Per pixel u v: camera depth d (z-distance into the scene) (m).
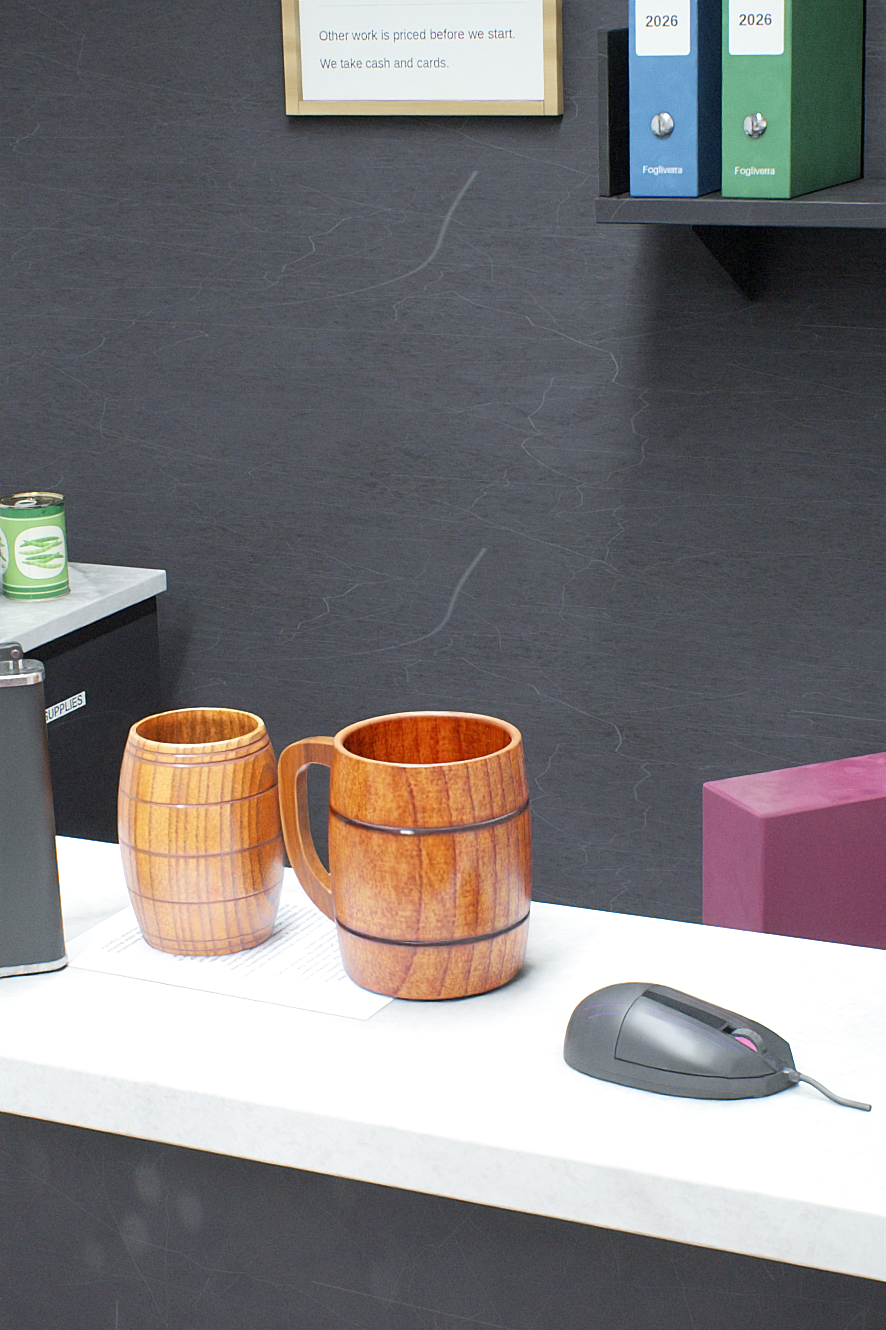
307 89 2.909
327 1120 1.061
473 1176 1.037
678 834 2.959
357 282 2.953
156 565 3.168
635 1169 1.004
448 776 1.135
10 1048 1.129
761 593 2.840
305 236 2.966
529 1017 1.147
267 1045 1.125
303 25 2.891
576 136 2.796
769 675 2.861
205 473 3.104
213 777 1.197
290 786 1.216
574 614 2.943
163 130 3.009
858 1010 1.144
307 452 3.037
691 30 2.466
